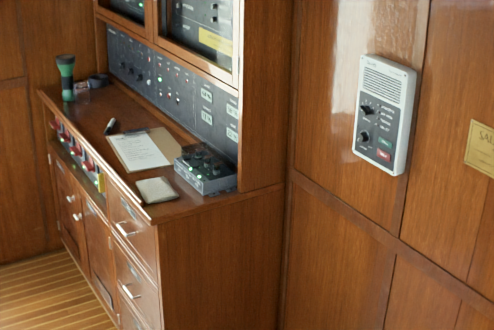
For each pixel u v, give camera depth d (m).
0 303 2.770
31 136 2.869
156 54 2.367
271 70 1.799
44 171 2.979
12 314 2.705
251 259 2.054
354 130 1.597
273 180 1.969
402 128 1.445
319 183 1.843
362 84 1.529
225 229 1.942
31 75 2.759
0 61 2.654
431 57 1.355
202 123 2.152
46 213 3.071
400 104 1.429
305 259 2.002
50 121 2.781
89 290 2.896
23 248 3.073
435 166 1.420
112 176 2.010
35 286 2.903
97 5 2.709
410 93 1.414
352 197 1.721
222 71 1.852
